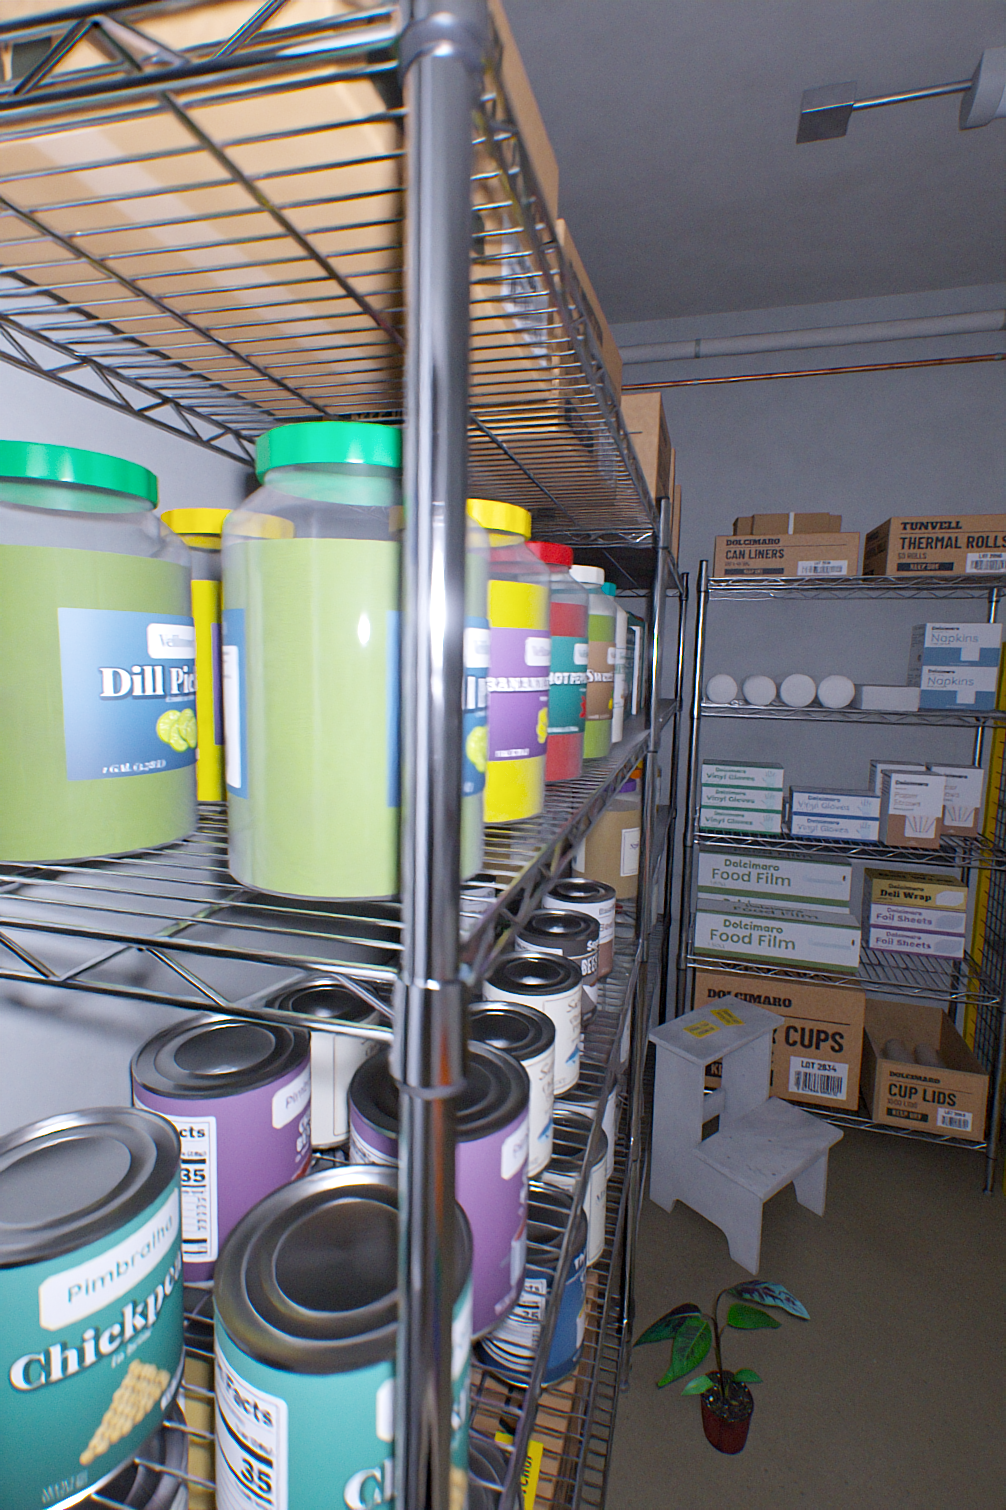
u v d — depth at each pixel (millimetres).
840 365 2511
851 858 2668
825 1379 1661
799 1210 2154
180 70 295
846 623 2593
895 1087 2280
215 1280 457
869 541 2404
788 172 1854
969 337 2409
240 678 405
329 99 350
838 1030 2344
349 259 487
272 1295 452
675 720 2640
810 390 2543
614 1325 1618
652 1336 1529
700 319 2608
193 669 530
